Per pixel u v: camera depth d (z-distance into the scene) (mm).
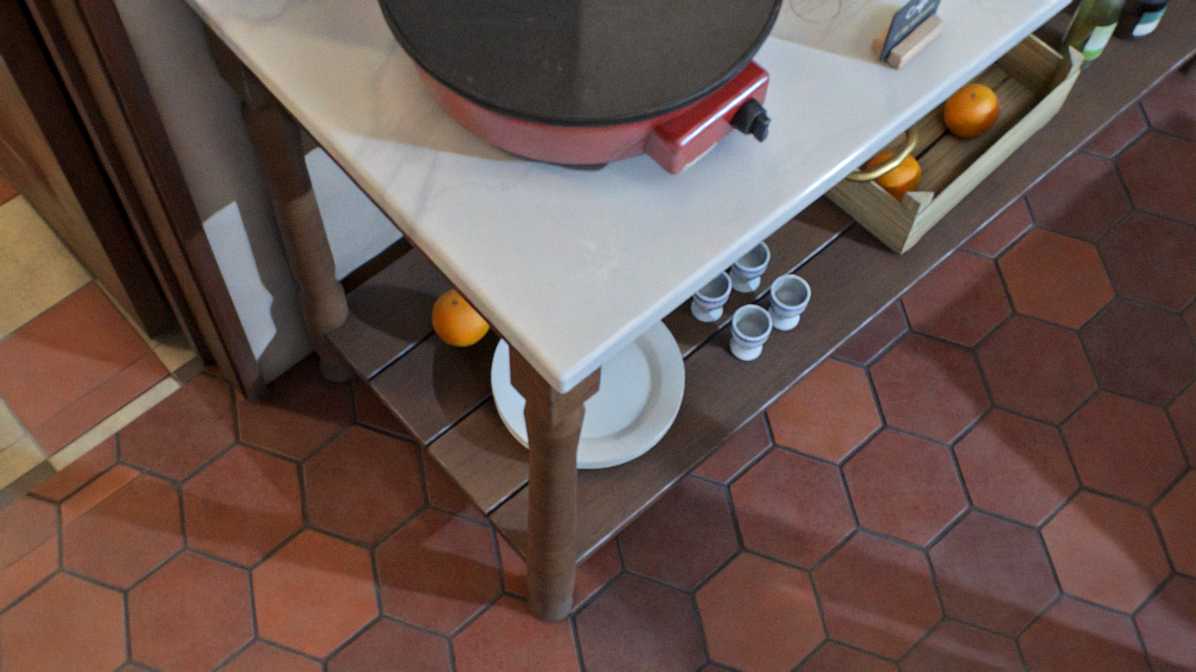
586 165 1162
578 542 1756
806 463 1979
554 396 1223
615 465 1805
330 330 1879
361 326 1886
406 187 1147
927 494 1963
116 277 1881
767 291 1933
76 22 1304
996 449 1997
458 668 1832
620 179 1156
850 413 2016
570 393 1247
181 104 1460
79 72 1443
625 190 1152
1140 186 2211
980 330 2085
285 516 1920
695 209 1145
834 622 1875
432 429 1820
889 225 1926
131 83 1365
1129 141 2251
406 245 2004
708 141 1127
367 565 1892
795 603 1886
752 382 1865
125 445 1961
